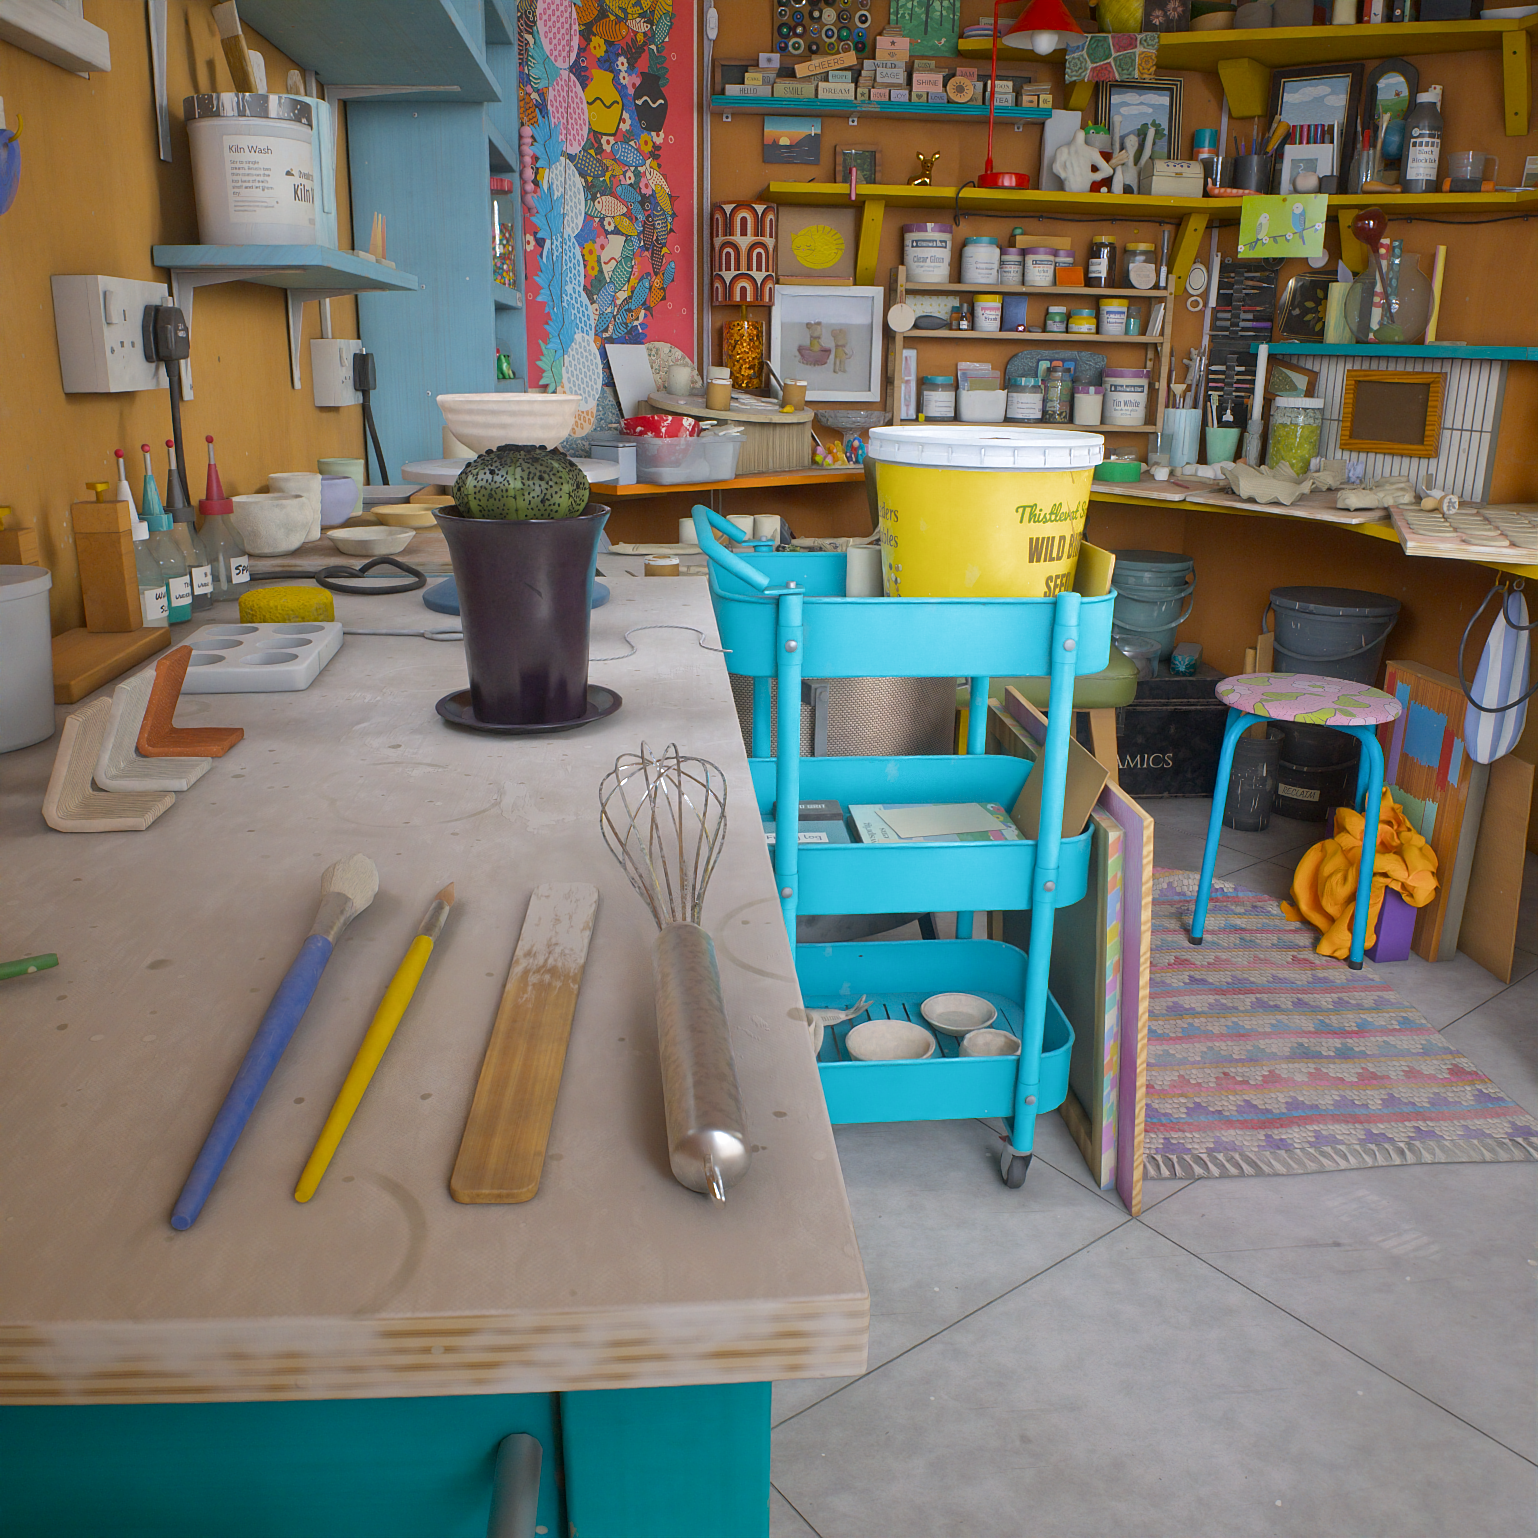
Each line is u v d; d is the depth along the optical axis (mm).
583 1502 335
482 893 509
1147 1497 1173
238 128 1119
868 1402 1286
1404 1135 1733
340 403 1697
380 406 1970
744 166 2935
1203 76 2959
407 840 563
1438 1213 1578
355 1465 338
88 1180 326
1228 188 2796
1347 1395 1291
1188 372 3149
